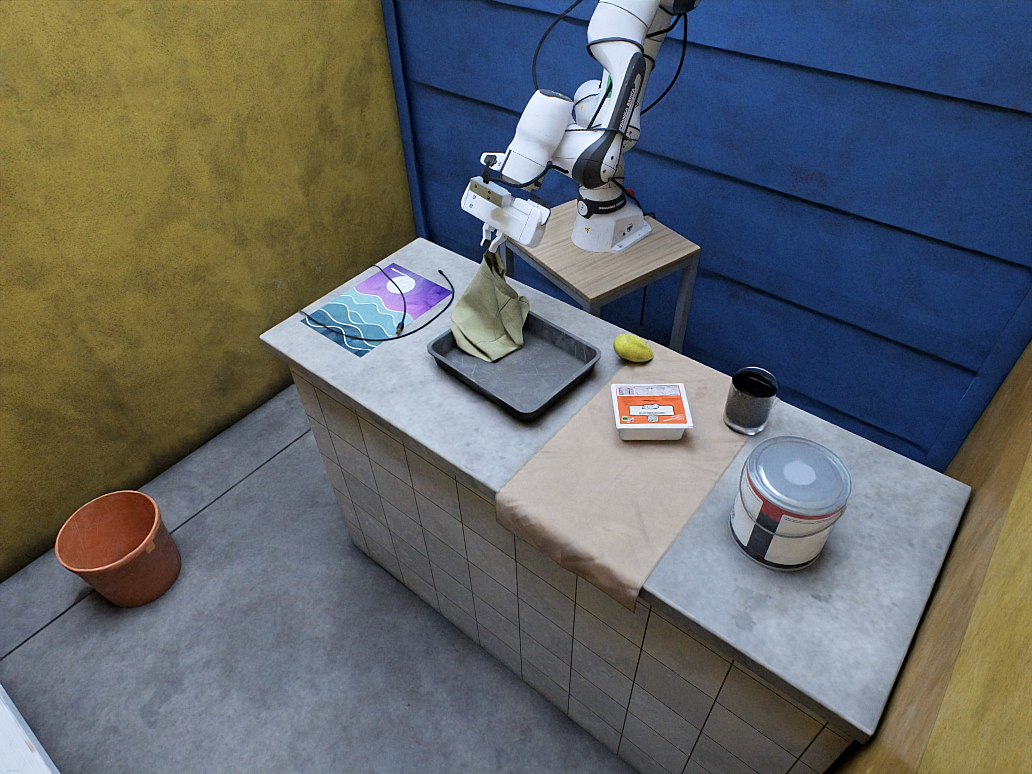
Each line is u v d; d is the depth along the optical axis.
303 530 2.166
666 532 1.125
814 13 1.476
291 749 1.698
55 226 1.753
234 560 2.093
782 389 2.157
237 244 2.196
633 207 1.784
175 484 2.314
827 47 1.497
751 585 1.053
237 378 2.429
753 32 1.577
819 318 1.919
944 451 1.840
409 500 1.586
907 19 1.376
